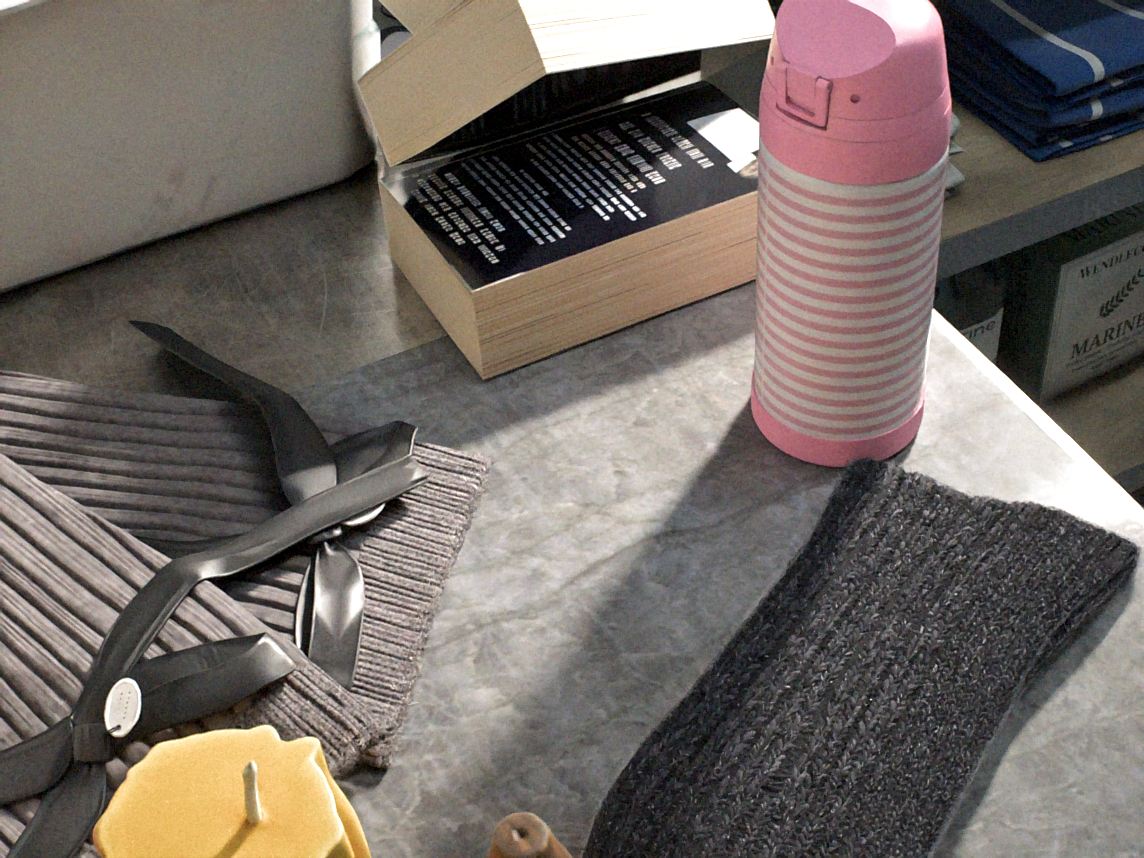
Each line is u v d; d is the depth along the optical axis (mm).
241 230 808
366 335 743
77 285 782
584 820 551
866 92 553
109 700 556
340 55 778
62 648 578
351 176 837
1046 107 1442
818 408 647
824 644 578
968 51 1569
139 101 742
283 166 805
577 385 711
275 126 787
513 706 587
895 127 561
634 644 606
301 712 565
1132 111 1518
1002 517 617
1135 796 543
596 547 642
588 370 718
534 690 592
